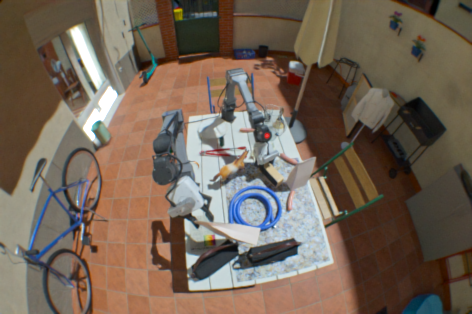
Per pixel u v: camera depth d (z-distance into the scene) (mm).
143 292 1070
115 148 1896
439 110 1196
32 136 749
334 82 3124
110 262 1160
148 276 1160
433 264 1124
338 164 1114
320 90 2842
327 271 1264
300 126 2139
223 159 992
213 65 3166
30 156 733
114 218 1407
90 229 1293
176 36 2972
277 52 3657
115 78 2313
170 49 3116
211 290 1162
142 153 1868
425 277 1058
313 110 2463
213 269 580
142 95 2553
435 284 960
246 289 1184
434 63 1043
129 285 1080
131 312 938
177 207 457
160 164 419
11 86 379
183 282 1176
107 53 1878
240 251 720
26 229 578
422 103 1385
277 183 860
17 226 482
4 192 399
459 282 658
